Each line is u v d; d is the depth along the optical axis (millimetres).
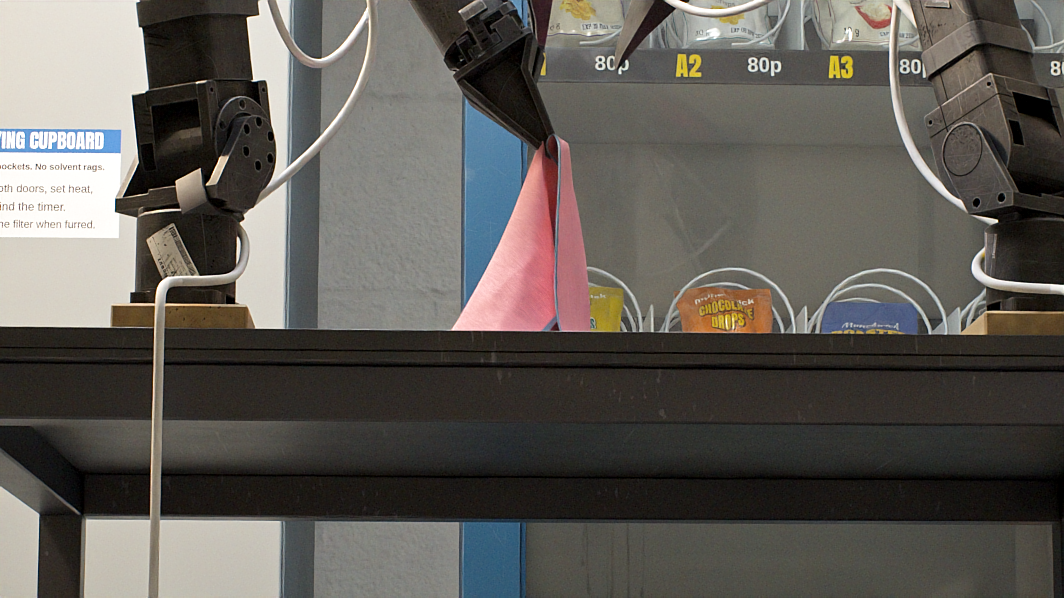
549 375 1675
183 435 2012
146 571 2541
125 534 2546
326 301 3214
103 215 2591
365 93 3254
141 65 2616
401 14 3271
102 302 2579
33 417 1659
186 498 2254
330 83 3255
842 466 2196
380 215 3232
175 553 2544
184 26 1721
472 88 1909
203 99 1710
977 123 1746
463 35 1920
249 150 1720
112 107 2609
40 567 2241
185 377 1666
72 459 2162
